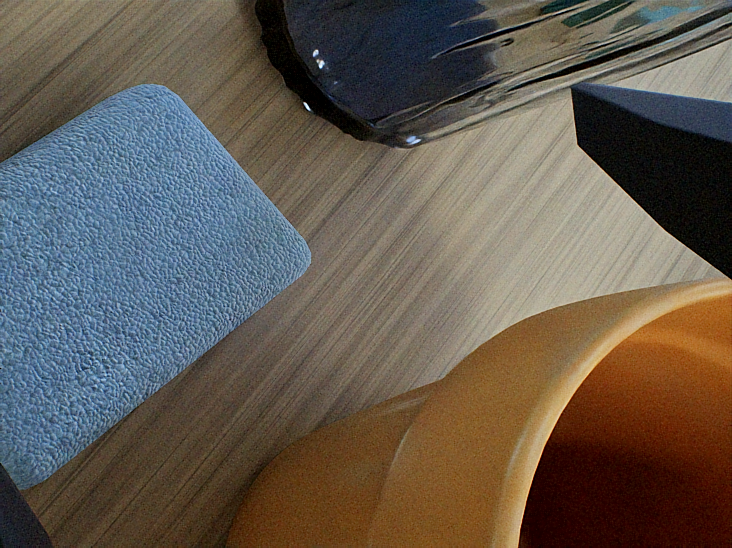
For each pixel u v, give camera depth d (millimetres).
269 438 357
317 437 338
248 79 372
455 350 396
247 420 354
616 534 366
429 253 397
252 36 375
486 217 411
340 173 384
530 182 424
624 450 354
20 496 137
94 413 303
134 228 315
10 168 305
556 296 422
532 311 416
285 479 328
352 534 278
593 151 163
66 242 306
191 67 362
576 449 361
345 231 381
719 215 150
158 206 320
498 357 264
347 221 382
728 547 345
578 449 361
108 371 306
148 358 312
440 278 398
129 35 353
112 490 330
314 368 368
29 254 300
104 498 329
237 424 352
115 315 309
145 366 311
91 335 305
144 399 314
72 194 308
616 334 249
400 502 251
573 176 435
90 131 315
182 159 326
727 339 308
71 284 305
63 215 306
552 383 241
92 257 308
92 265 308
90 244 309
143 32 356
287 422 361
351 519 281
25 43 337
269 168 371
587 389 336
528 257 418
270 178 370
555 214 428
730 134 141
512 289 413
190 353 319
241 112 369
